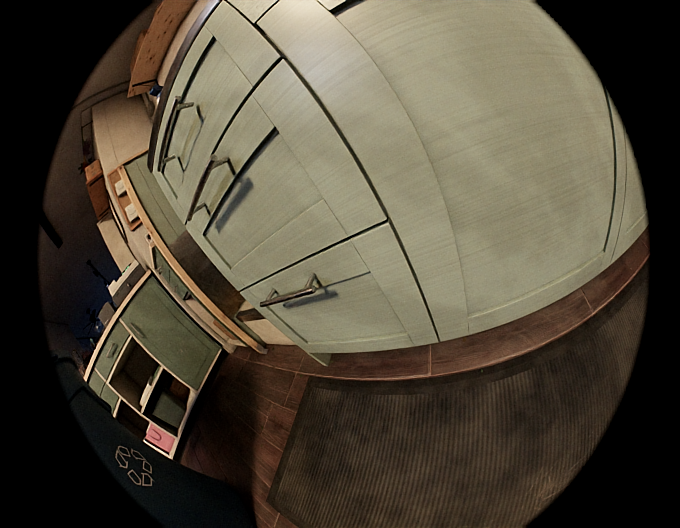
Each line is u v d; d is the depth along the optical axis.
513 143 0.112
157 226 0.571
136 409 0.313
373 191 0.201
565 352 0.148
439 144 0.149
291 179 0.219
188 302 0.936
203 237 0.341
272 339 0.883
